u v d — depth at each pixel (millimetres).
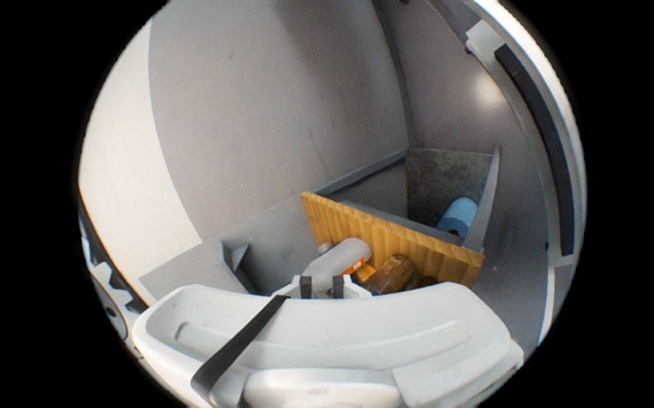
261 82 463
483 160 584
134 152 266
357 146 763
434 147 969
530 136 348
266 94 485
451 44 541
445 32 518
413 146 955
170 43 225
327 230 562
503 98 482
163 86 274
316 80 575
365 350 54
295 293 117
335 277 135
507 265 726
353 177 707
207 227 458
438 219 925
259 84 462
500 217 729
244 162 499
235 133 461
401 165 1005
